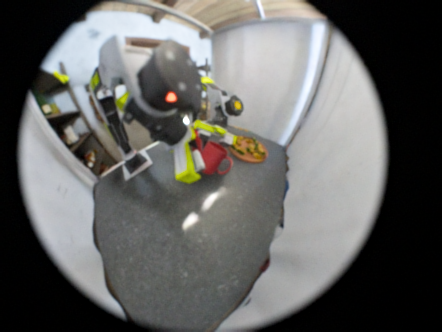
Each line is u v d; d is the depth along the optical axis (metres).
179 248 0.175
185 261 0.144
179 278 0.101
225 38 0.354
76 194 0.146
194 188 0.349
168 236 0.201
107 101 0.146
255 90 0.535
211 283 0.091
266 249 0.146
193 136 0.153
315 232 0.065
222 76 0.625
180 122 0.123
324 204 0.085
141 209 0.262
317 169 0.156
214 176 0.395
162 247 0.171
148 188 0.339
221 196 0.318
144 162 0.447
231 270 0.118
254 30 0.210
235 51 0.408
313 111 0.249
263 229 0.200
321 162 0.149
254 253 0.146
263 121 0.624
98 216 0.187
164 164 0.458
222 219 0.249
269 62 0.326
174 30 0.516
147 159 0.463
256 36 0.239
